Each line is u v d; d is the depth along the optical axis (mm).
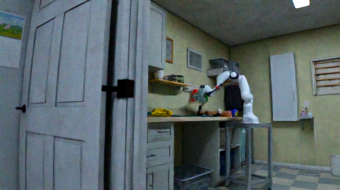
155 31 2099
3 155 1271
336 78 2803
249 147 2152
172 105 2685
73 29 1090
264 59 3654
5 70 1321
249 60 3854
